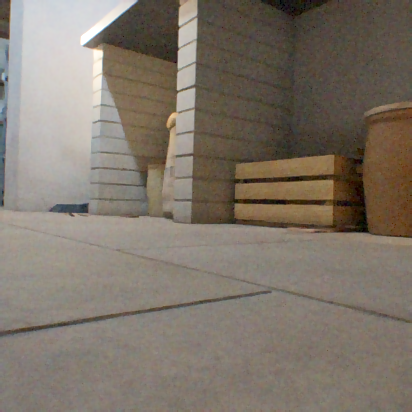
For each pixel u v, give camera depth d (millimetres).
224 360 164
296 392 138
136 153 2057
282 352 175
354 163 1149
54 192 2379
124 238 719
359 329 212
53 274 342
